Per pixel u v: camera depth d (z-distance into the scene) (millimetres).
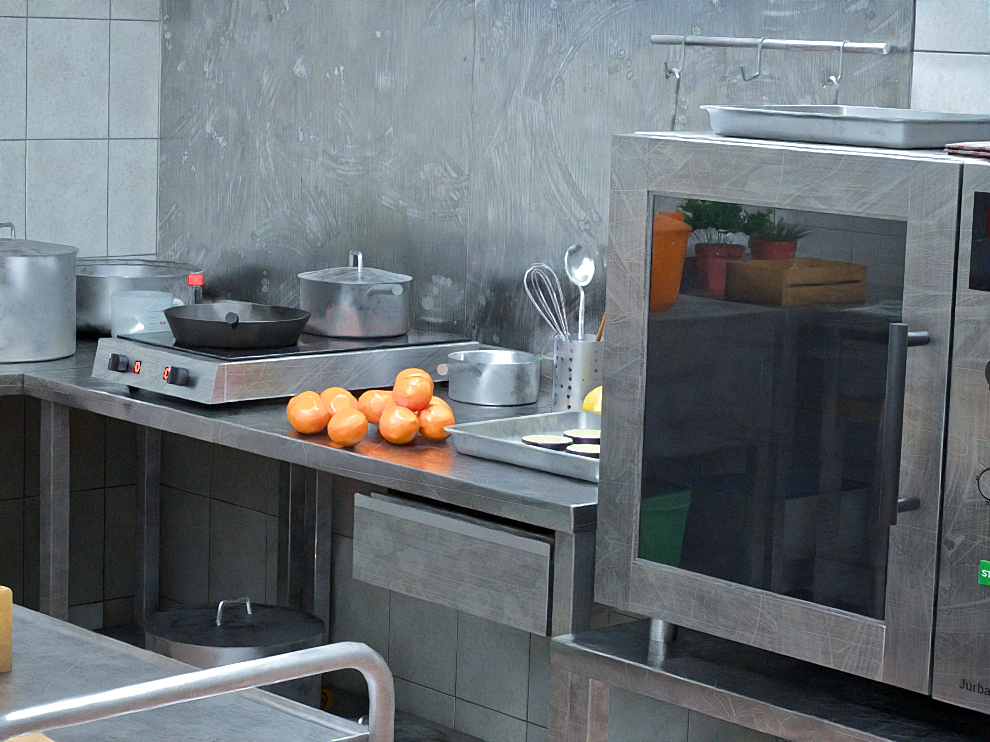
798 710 3044
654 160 3206
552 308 4387
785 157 3038
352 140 4775
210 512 5231
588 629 3450
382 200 4720
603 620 4353
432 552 3638
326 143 4837
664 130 4149
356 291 4355
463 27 4510
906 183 2900
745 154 3086
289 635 4335
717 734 4165
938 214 2868
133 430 5332
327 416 3859
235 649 4258
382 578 3730
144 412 4136
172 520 5340
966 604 2878
